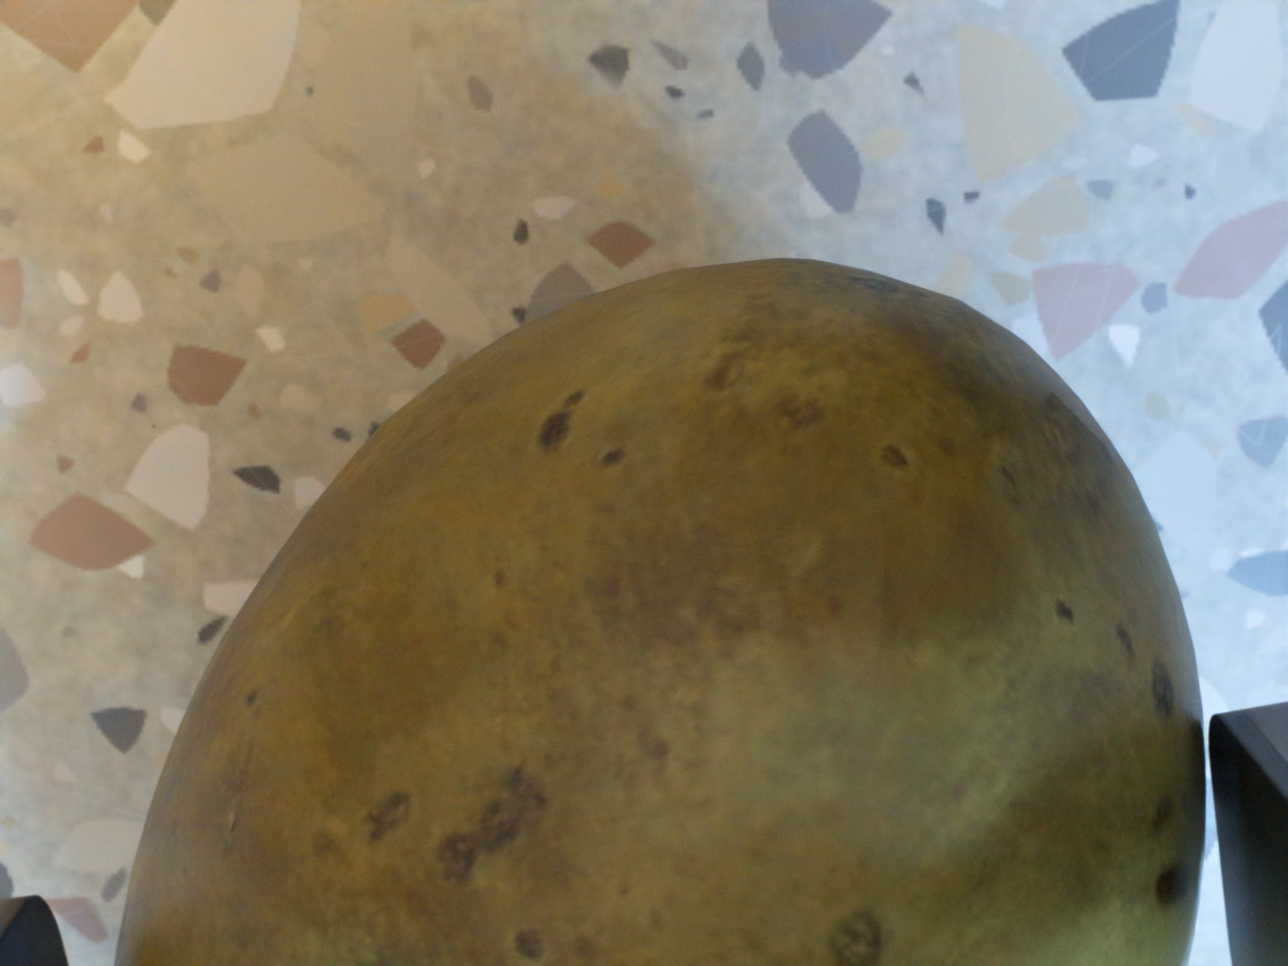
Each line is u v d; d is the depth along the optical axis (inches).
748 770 4.85
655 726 4.89
